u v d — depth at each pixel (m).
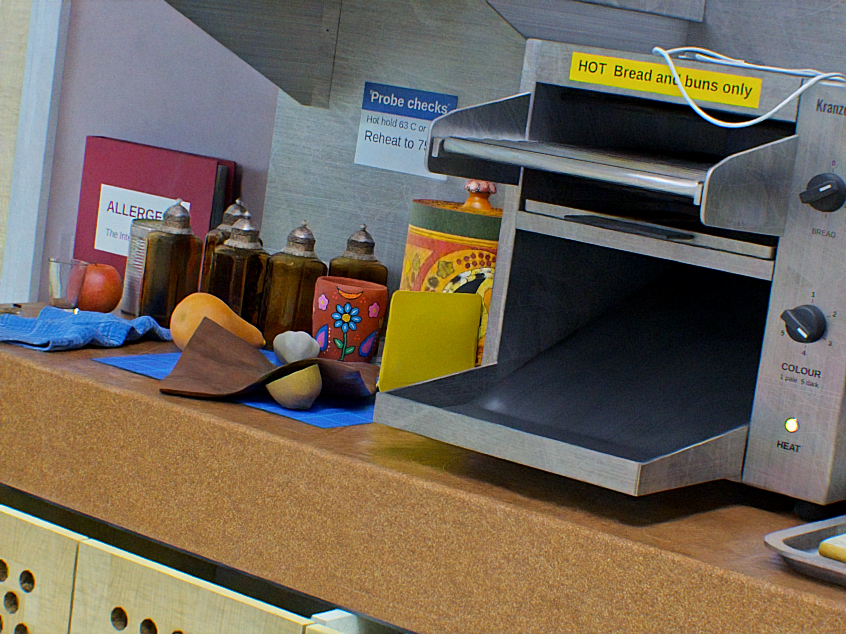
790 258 1.776
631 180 1.705
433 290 2.139
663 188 1.688
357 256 2.342
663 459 1.693
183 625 2.002
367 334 2.216
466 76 2.515
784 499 1.878
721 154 2.243
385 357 2.068
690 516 1.758
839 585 1.583
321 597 1.837
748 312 2.078
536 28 2.085
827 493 1.764
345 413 2.001
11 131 3.029
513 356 1.991
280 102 2.697
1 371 2.083
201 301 2.183
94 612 2.077
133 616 2.043
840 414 1.754
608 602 1.652
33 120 2.962
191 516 1.928
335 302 2.204
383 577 1.791
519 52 2.466
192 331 2.172
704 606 1.599
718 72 1.812
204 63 2.781
